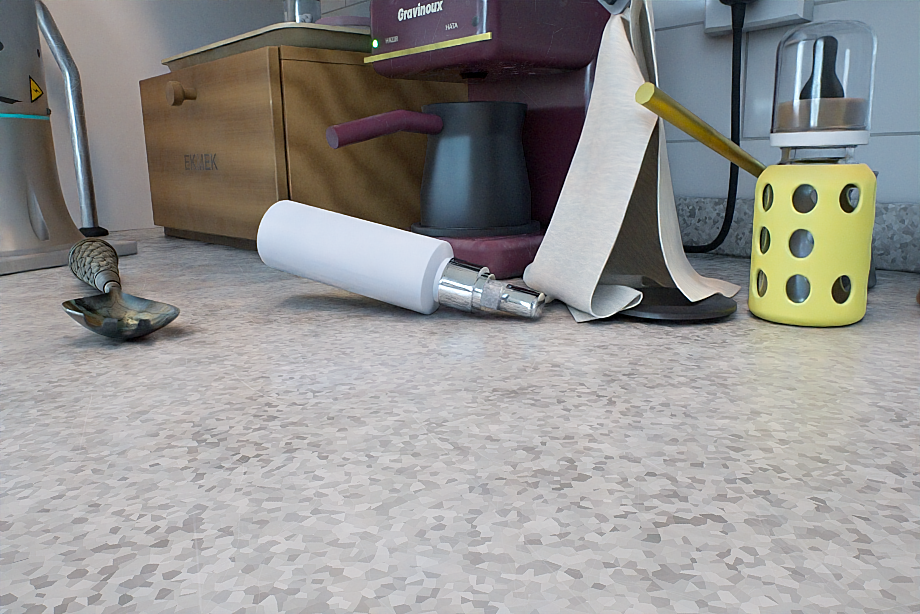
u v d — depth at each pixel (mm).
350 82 693
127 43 982
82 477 214
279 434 244
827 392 275
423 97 752
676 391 280
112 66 974
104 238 899
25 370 327
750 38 601
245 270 612
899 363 310
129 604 152
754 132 611
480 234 556
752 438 233
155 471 217
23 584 160
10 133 636
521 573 160
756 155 612
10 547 175
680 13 645
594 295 432
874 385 282
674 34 652
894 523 178
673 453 222
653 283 452
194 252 741
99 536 180
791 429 239
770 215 377
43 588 158
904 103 525
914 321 384
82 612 149
